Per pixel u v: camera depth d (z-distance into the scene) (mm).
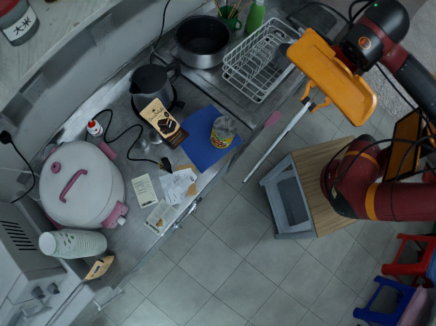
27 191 822
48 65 629
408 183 517
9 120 601
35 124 741
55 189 638
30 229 740
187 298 1521
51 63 634
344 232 1682
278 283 1575
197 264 1580
